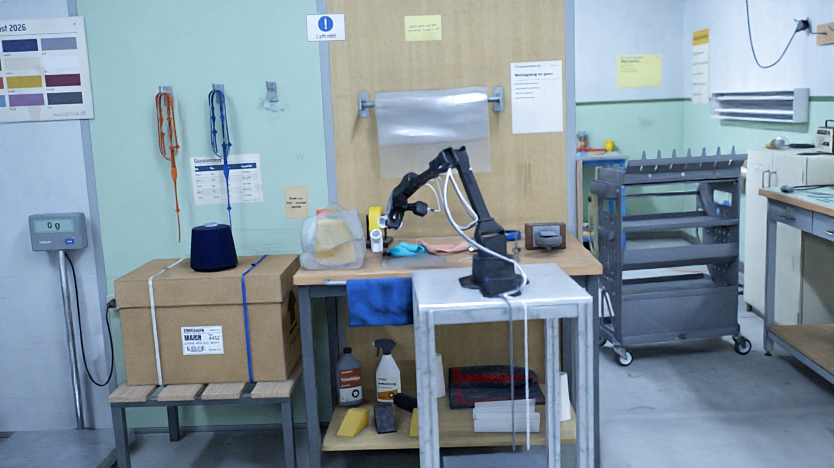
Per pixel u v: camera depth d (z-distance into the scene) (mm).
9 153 3424
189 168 3416
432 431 2249
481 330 3500
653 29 7531
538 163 3378
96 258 3487
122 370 3569
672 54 7564
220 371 2979
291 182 3416
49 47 3341
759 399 3709
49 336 3552
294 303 3192
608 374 4123
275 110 3368
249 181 3415
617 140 7705
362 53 3322
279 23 3310
